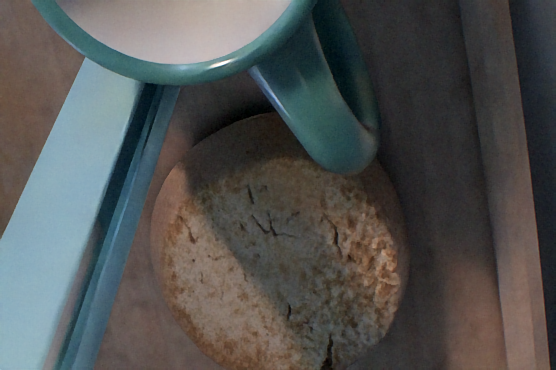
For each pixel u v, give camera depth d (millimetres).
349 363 305
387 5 277
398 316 318
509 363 307
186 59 223
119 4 236
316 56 224
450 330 317
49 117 314
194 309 309
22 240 212
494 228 289
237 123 294
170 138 308
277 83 226
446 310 314
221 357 314
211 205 293
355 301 296
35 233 211
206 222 295
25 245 210
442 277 309
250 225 292
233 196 290
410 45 281
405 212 303
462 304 312
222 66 219
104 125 235
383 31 281
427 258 308
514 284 291
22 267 203
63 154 234
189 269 303
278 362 310
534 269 291
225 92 298
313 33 224
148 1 241
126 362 347
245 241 295
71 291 191
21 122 316
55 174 228
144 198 229
